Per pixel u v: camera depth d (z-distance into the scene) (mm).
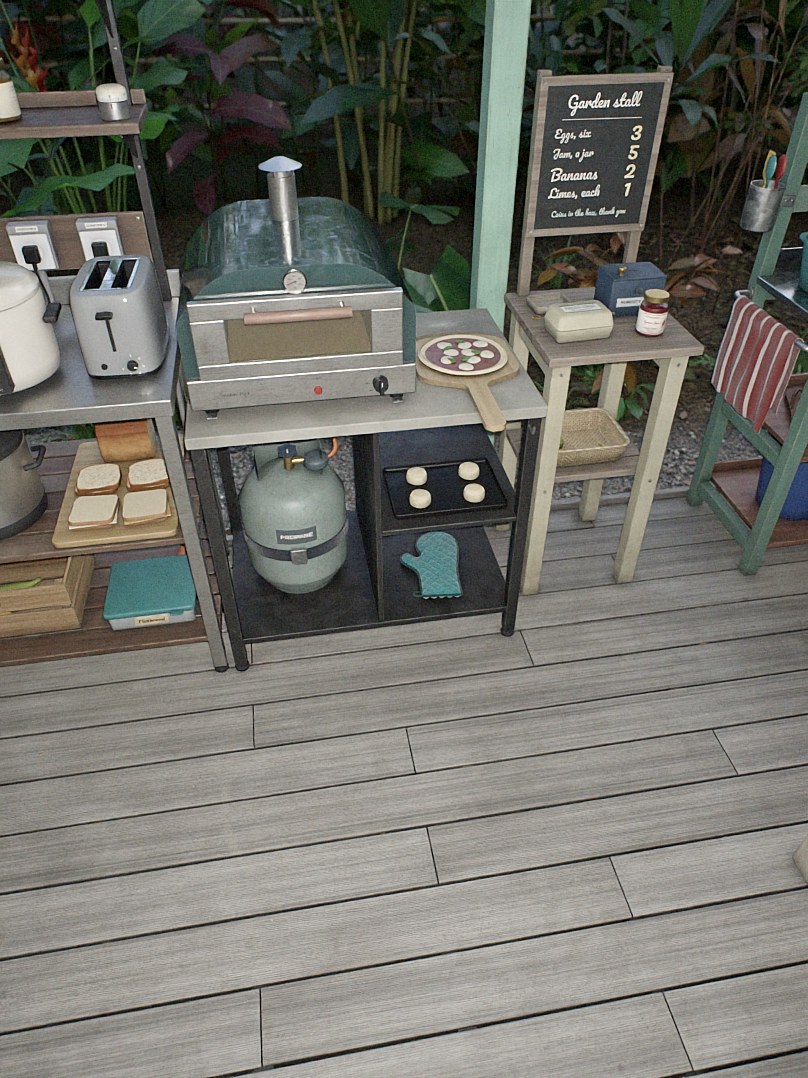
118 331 1628
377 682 2191
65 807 1891
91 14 3828
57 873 1762
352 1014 1538
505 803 1897
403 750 2016
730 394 2366
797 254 2269
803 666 2234
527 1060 1476
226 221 1824
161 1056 1483
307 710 2116
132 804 1897
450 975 1593
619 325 2058
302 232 1738
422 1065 1470
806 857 1729
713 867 1770
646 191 2071
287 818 1867
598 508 2817
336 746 2026
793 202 2148
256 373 1687
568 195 2041
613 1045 1495
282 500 2068
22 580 2305
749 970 1600
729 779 1947
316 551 2155
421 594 2272
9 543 1893
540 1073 1460
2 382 1581
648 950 1631
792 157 2080
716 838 1840
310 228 1760
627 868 1769
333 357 1694
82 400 1635
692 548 2642
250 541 2177
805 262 2150
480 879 1750
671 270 5032
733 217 5844
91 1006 1550
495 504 2078
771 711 2110
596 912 1692
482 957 1620
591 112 1921
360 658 2261
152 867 1773
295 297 1597
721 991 1569
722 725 2075
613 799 1904
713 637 2323
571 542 2668
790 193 2133
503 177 2060
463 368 1902
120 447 2098
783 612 2403
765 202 2099
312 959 1618
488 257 2191
